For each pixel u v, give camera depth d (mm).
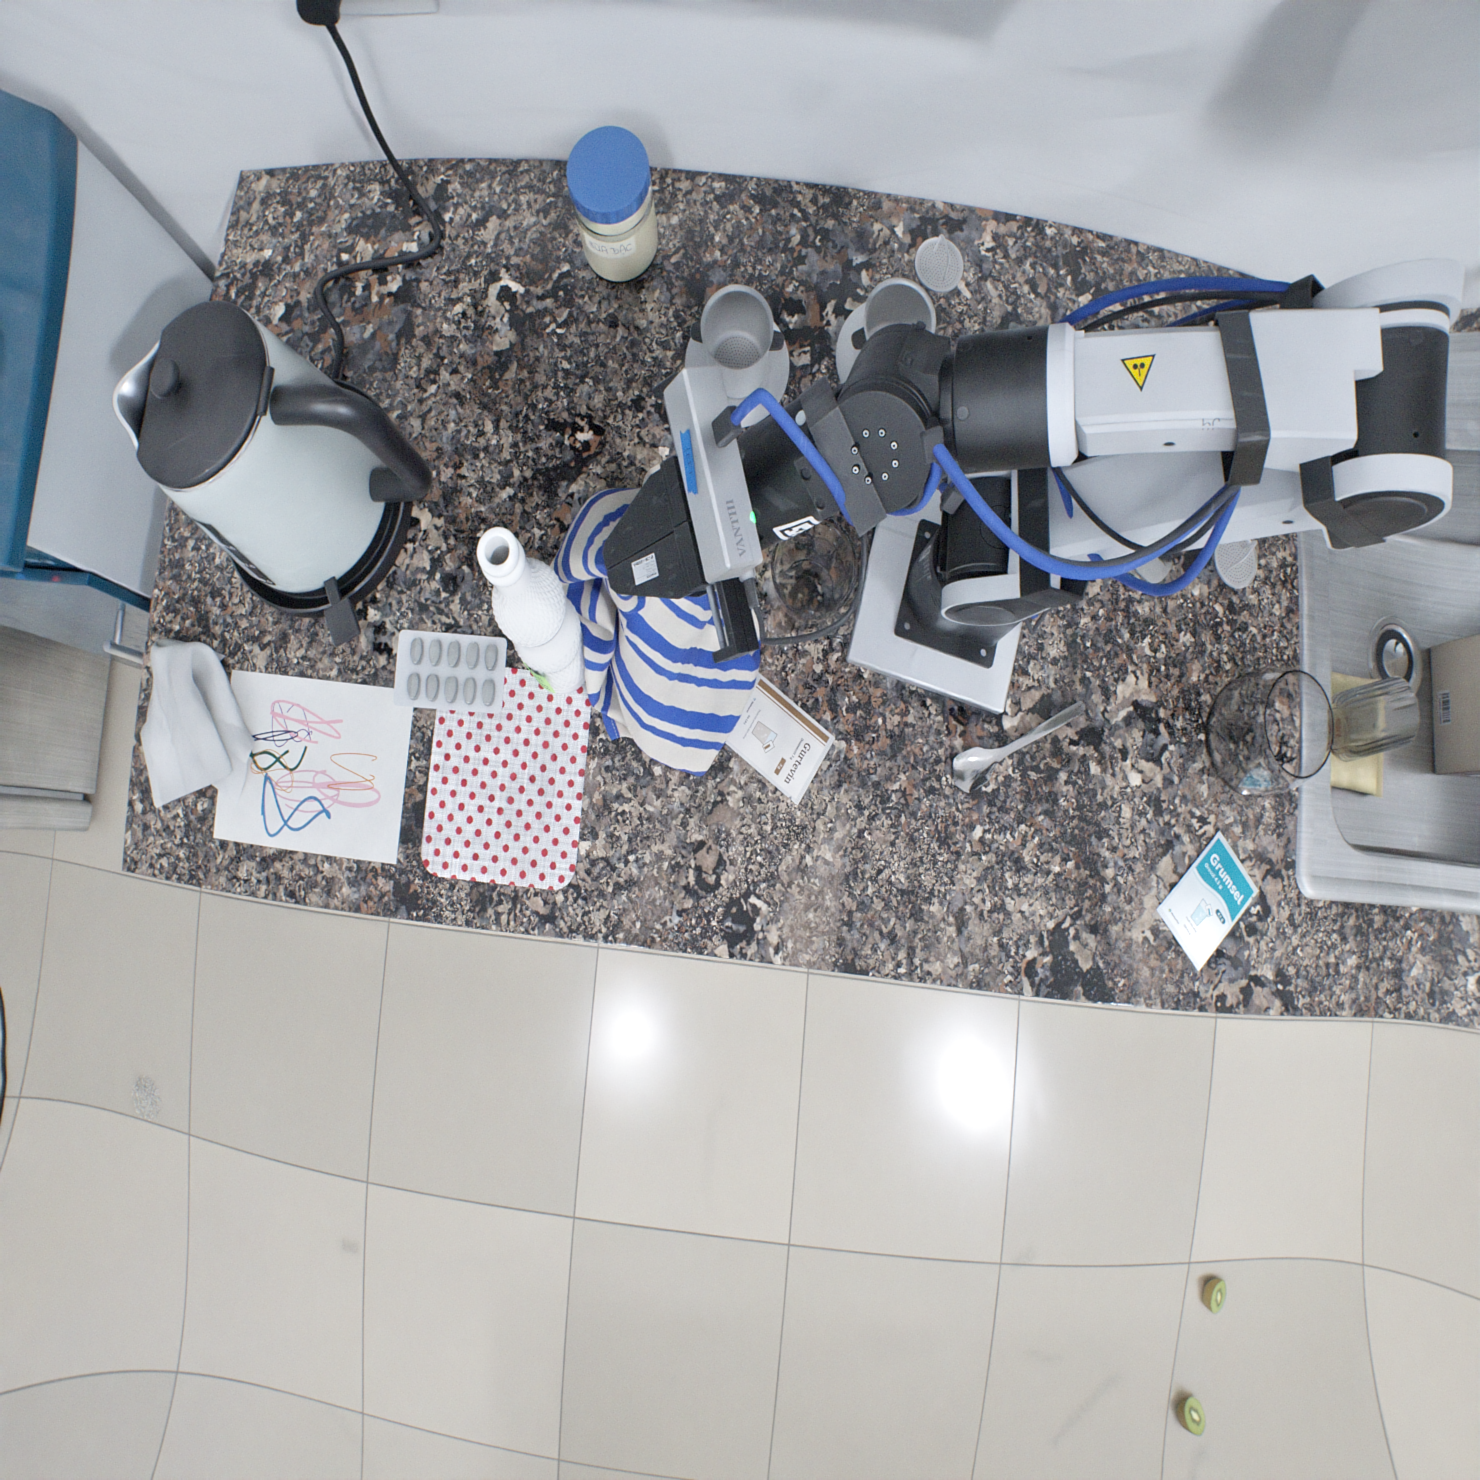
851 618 767
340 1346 1525
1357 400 360
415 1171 1556
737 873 748
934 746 757
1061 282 794
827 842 750
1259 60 579
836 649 764
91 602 912
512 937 1592
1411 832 919
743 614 545
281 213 802
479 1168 1557
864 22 617
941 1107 1566
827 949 742
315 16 583
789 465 475
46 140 745
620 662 708
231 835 750
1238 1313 1528
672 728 727
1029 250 796
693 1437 1515
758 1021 1579
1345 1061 1569
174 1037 1573
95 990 1580
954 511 617
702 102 723
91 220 778
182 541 773
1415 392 350
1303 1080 1566
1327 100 606
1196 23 558
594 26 646
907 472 441
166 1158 1553
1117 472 530
